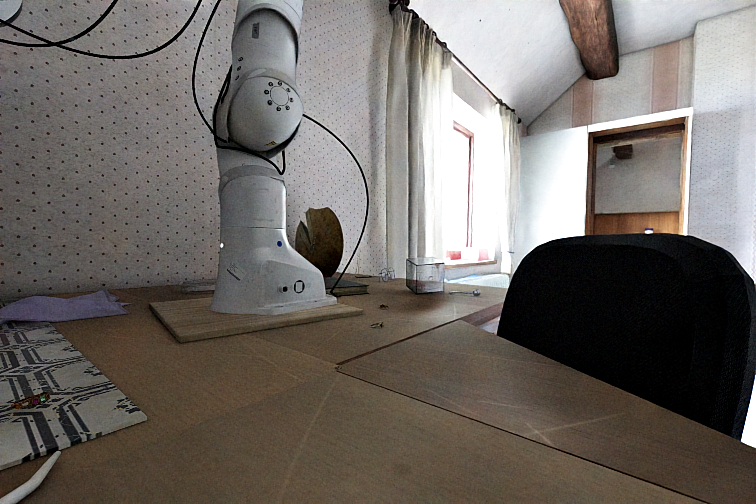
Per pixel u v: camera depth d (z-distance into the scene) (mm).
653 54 2962
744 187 2480
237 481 175
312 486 173
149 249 919
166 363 343
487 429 229
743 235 2486
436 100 1864
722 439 222
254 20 551
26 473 180
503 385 303
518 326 542
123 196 870
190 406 255
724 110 2539
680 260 320
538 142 3039
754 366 269
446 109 1946
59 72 769
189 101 986
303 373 323
